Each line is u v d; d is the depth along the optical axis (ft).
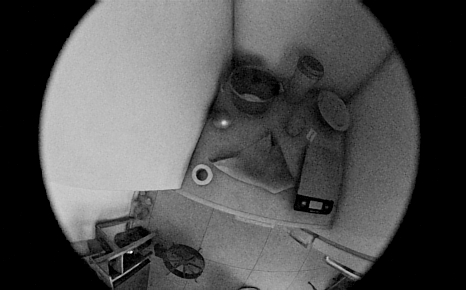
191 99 0.923
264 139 1.313
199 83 0.954
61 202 0.690
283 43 1.145
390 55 0.358
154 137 0.632
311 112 1.476
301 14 0.722
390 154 0.519
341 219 0.912
